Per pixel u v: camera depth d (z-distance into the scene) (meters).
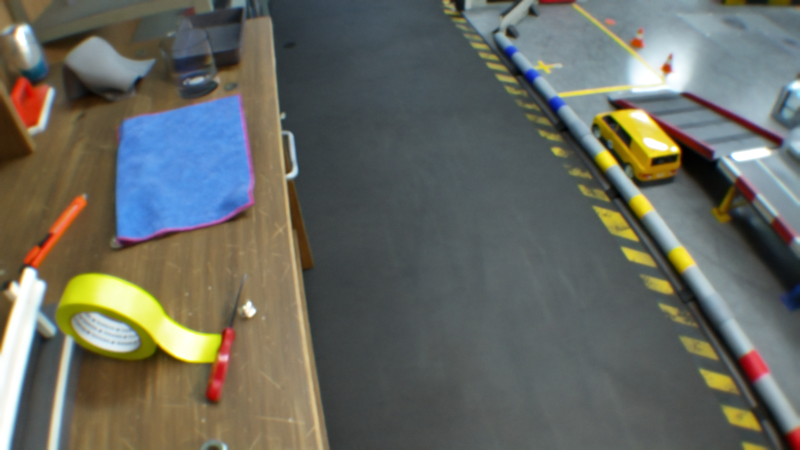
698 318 1.364
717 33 2.793
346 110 2.149
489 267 1.528
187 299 0.493
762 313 1.359
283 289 0.502
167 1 0.967
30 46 0.811
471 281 1.492
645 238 1.594
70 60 0.728
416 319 1.402
